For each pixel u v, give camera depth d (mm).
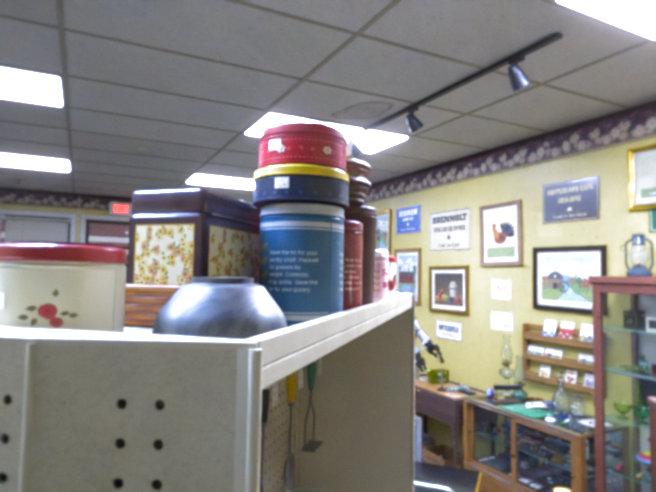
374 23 2173
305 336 431
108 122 3695
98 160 4981
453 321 4584
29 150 4610
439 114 3384
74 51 2502
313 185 605
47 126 3815
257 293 439
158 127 3801
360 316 653
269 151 626
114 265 438
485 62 2550
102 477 320
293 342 401
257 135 3927
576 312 3433
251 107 3292
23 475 321
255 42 2372
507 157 4083
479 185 4360
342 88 2927
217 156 4722
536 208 3801
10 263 399
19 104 3325
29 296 393
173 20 2177
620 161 3220
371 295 892
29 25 2244
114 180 6076
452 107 3239
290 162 610
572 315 3484
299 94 3050
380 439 1262
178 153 4627
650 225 3030
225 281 435
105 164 5167
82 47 2455
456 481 2950
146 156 4771
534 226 3810
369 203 6022
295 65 2627
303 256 605
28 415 323
